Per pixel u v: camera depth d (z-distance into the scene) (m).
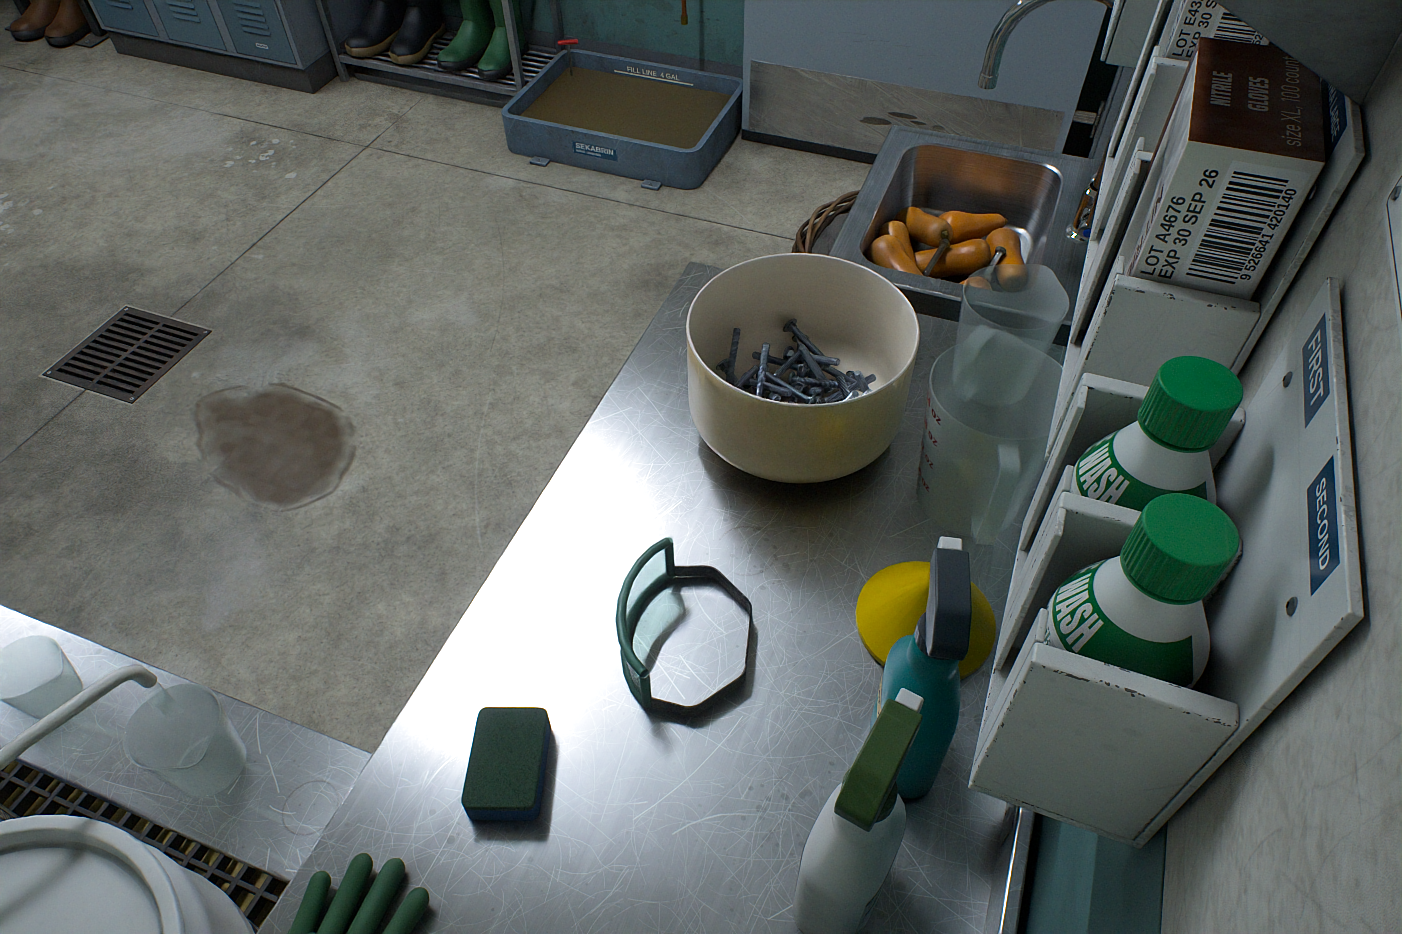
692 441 1.138
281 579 2.055
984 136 2.889
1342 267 0.451
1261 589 0.411
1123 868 0.524
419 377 2.466
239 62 3.479
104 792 1.092
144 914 0.902
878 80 2.888
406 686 1.881
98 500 2.209
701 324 1.107
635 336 2.559
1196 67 0.545
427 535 2.127
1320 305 0.441
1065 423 0.549
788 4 2.825
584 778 0.866
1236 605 0.437
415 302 2.667
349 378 2.467
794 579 1.006
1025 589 0.509
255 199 3.015
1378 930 0.270
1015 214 1.649
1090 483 0.498
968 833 0.829
